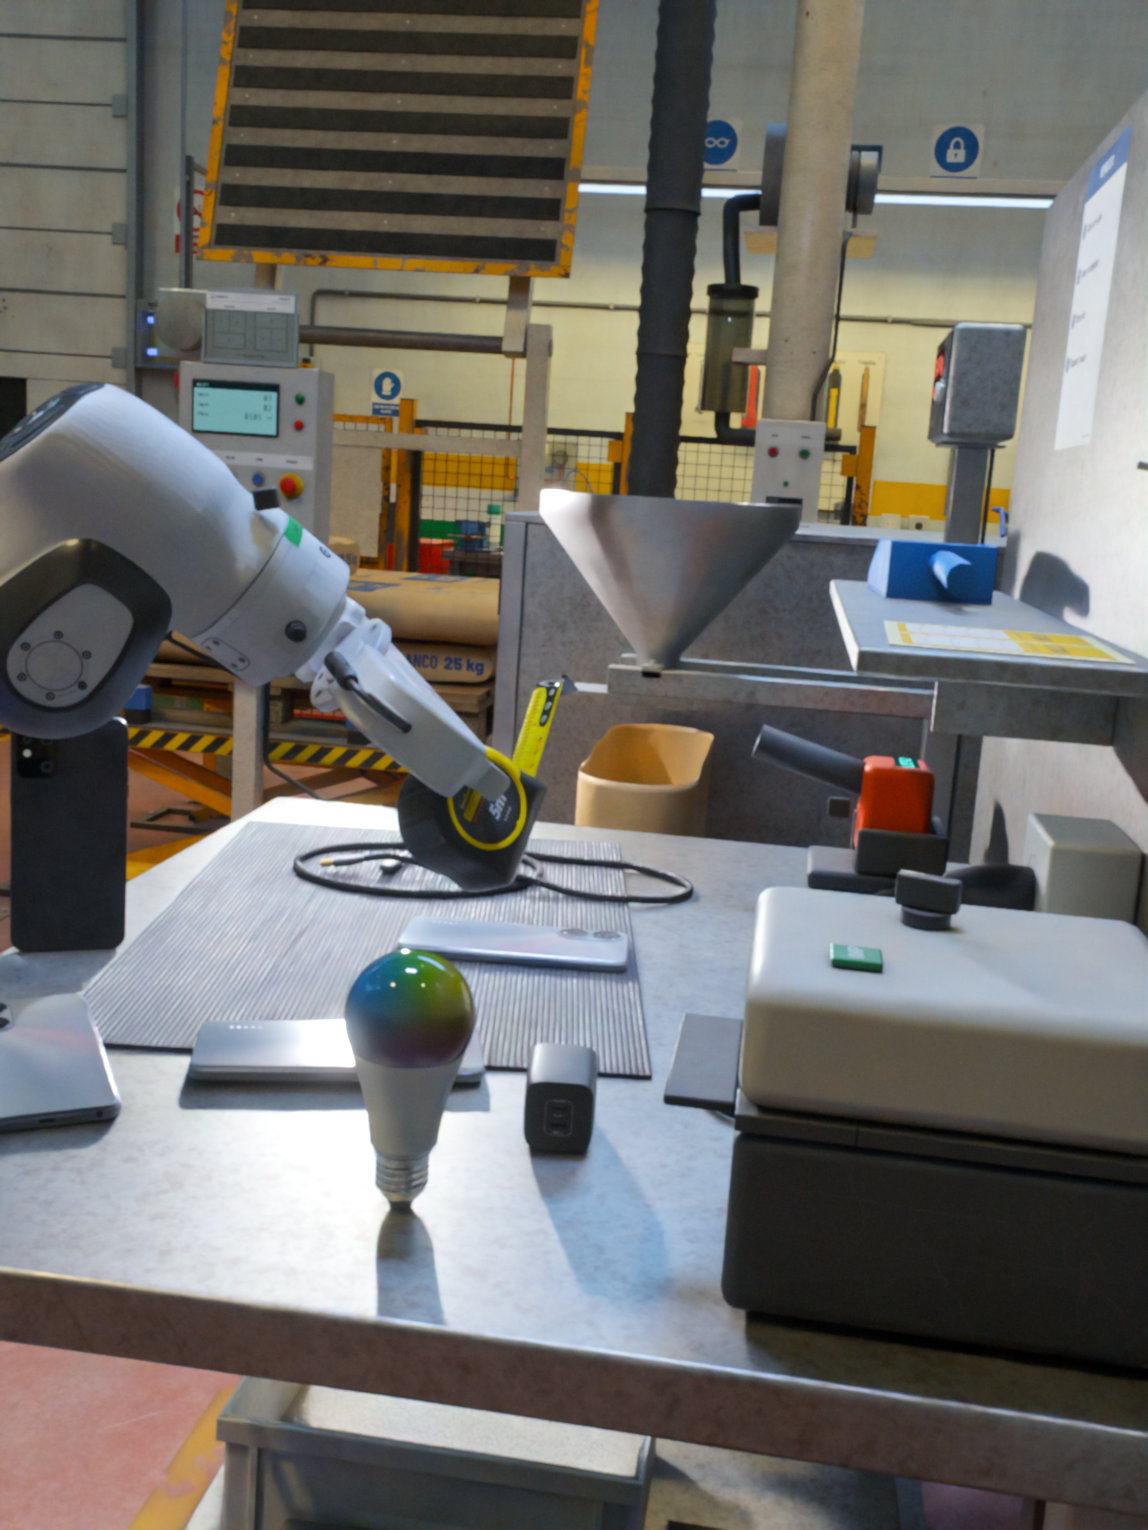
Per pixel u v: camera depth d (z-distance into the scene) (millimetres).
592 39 4699
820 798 2063
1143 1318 607
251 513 803
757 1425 602
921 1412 591
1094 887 803
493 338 4792
